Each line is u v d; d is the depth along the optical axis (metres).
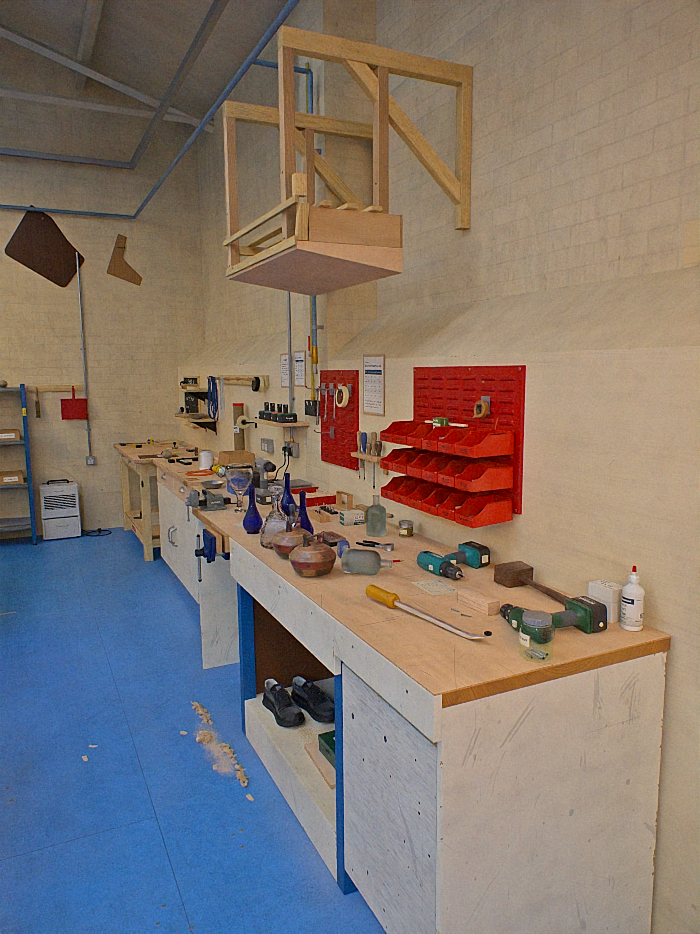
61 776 2.736
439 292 3.198
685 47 1.975
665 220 2.074
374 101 2.719
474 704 1.542
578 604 1.832
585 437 2.027
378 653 1.718
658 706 1.814
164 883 2.159
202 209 6.960
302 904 2.069
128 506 6.940
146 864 2.243
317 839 2.282
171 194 6.925
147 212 6.849
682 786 1.805
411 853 1.682
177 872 2.206
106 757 2.867
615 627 1.856
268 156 5.125
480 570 2.391
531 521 2.272
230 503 3.623
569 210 2.424
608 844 1.797
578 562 2.090
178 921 2.010
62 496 6.570
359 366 3.339
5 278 6.390
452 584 2.239
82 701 3.356
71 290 6.643
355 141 3.587
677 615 1.780
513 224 2.697
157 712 3.240
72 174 6.520
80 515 6.941
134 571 5.530
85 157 6.450
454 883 1.584
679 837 1.825
